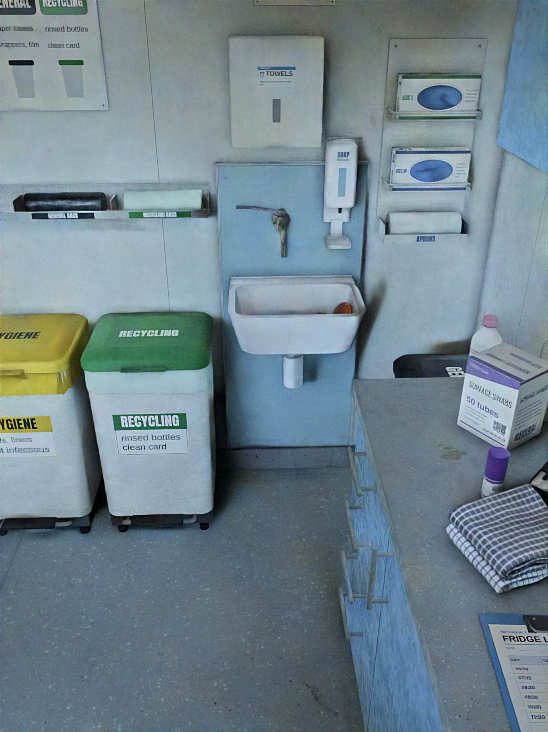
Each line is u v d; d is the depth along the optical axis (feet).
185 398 6.997
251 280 7.605
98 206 6.982
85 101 6.739
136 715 5.963
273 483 8.807
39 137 6.912
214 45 6.562
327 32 6.547
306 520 8.185
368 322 8.109
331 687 6.206
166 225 7.420
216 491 8.664
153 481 7.527
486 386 4.479
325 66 6.696
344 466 9.117
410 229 7.207
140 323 7.391
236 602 7.077
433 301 8.008
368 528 5.113
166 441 7.256
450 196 7.377
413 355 6.789
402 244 7.642
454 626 3.270
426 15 6.510
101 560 7.603
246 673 6.334
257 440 8.809
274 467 9.075
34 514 7.694
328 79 6.756
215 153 7.064
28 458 7.297
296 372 7.670
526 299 6.667
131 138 6.955
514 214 6.926
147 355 6.786
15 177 7.099
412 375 6.419
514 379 4.275
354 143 6.795
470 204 7.447
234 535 7.957
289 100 6.398
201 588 7.244
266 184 7.176
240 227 7.396
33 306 7.826
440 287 7.923
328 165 6.815
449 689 2.972
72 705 6.047
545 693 2.941
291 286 7.504
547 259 6.181
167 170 7.129
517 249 6.866
